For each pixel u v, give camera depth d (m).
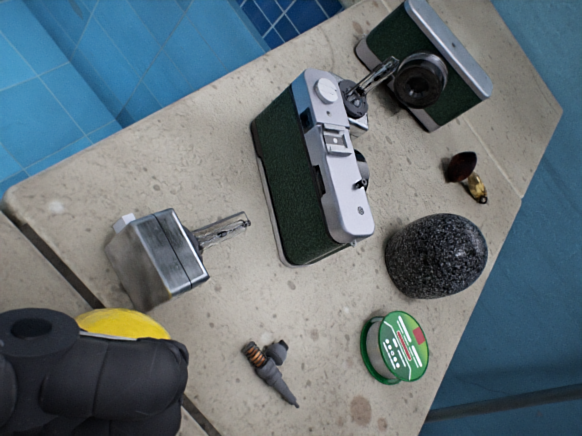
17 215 0.262
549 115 0.740
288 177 0.336
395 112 0.499
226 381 0.293
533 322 1.038
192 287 0.253
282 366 0.319
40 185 0.268
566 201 0.866
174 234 0.255
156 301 0.255
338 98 0.335
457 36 0.643
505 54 0.718
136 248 0.250
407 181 0.472
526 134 0.669
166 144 0.323
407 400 0.375
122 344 0.109
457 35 0.644
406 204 0.458
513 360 1.122
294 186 0.332
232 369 0.297
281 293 0.338
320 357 0.339
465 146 0.561
